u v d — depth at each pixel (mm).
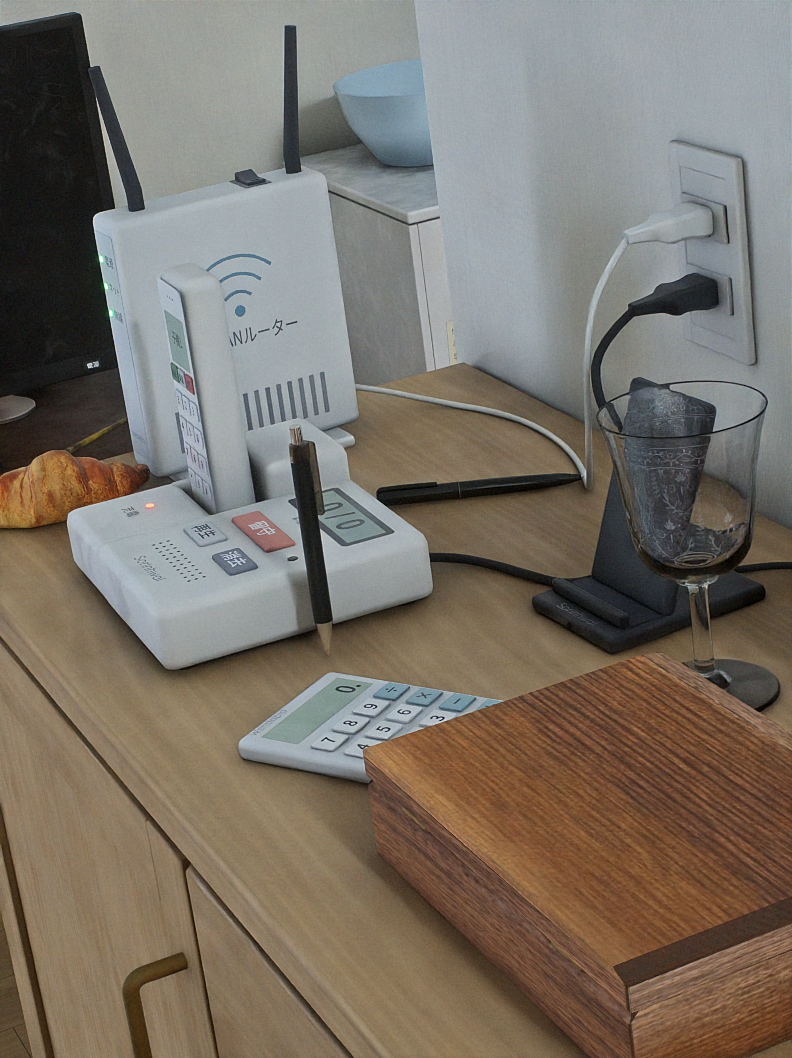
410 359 3097
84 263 3030
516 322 1702
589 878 959
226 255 1580
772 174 1337
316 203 1600
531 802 1024
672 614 1300
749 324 1397
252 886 1102
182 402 1451
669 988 901
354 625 1364
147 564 1372
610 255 1542
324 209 1604
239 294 1593
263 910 1083
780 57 1298
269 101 3329
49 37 2922
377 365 3211
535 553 1429
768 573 1359
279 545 1367
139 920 1354
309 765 1195
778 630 1287
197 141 3300
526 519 1482
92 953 1511
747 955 914
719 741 1054
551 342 1658
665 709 1089
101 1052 1576
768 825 980
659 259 1484
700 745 1053
